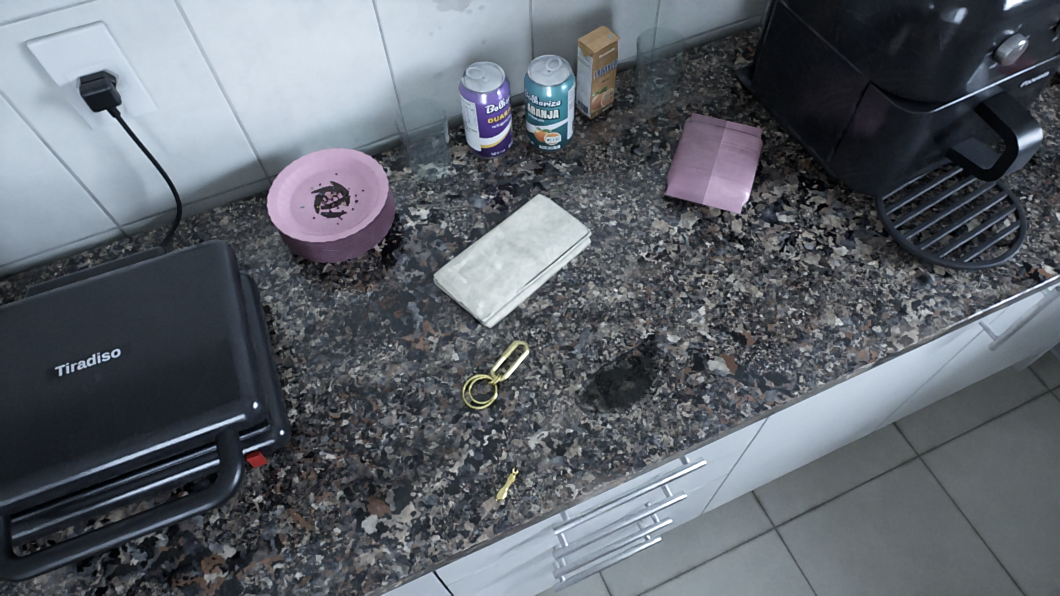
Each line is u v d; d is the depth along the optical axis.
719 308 0.839
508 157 0.973
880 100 0.791
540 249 0.880
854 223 0.899
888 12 0.733
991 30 0.694
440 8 0.866
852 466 1.643
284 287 0.870
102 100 0.739
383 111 0.957
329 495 0.734
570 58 1.022
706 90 1.031
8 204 0.834
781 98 0.947
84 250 0.933
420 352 0.818
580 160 0.967
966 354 1.243
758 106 1.012
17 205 0.840
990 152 0.859
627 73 1.055
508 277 0.859
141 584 0.693
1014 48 0.711
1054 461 1.636
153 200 0.916
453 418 0.775
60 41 0.705
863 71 0.796
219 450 0.661
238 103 0.854
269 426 0.719
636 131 0.992
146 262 0.751
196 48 0.778
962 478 1.621
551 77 0.881
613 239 0.896
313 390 0.797
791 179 0.939
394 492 0.734
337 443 0.763
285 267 0.886
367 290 0.865
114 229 0.926
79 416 0.658
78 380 0.678
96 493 0.692
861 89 0.813
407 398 0.789
